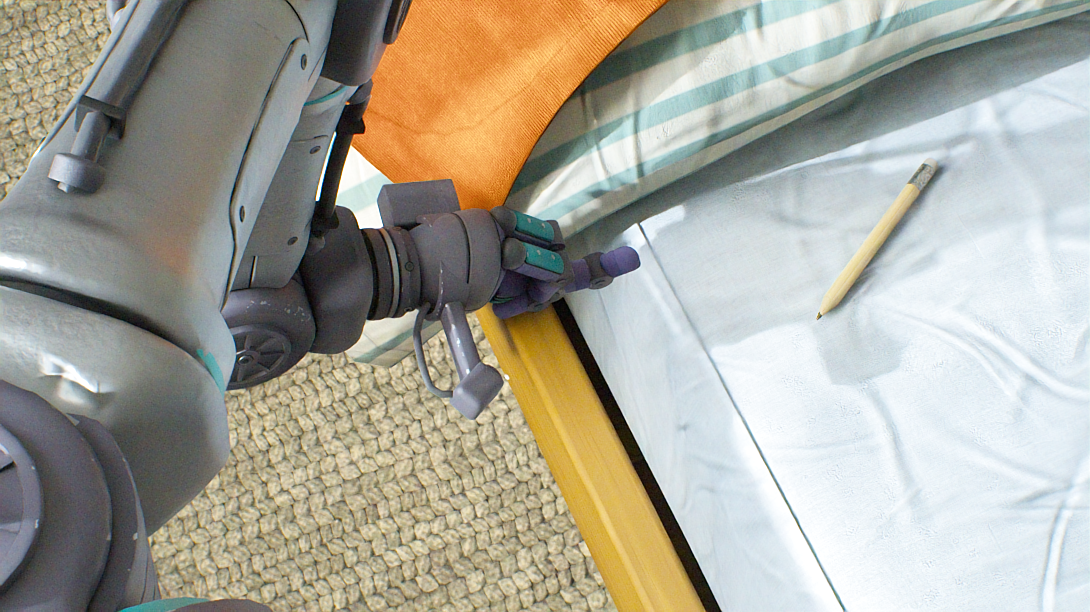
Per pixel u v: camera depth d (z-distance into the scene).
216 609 0.414
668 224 0.910
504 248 0.800
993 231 0.899
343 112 0.702
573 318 1.137
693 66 0.868
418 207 0.818
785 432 0.864
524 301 0.844
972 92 0.931
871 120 0.925
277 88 0.522
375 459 1.456
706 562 0.988
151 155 0.484
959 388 0.866
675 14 0.865
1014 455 0.852
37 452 0.424
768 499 0.860
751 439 0.869
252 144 0.508
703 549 0.982
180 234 0.473
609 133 0.876
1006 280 0.888
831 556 0.841
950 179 0.911
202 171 0.489
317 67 0.566
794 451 0.860
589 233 0.947
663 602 0.994
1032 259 0.892
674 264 0.903
